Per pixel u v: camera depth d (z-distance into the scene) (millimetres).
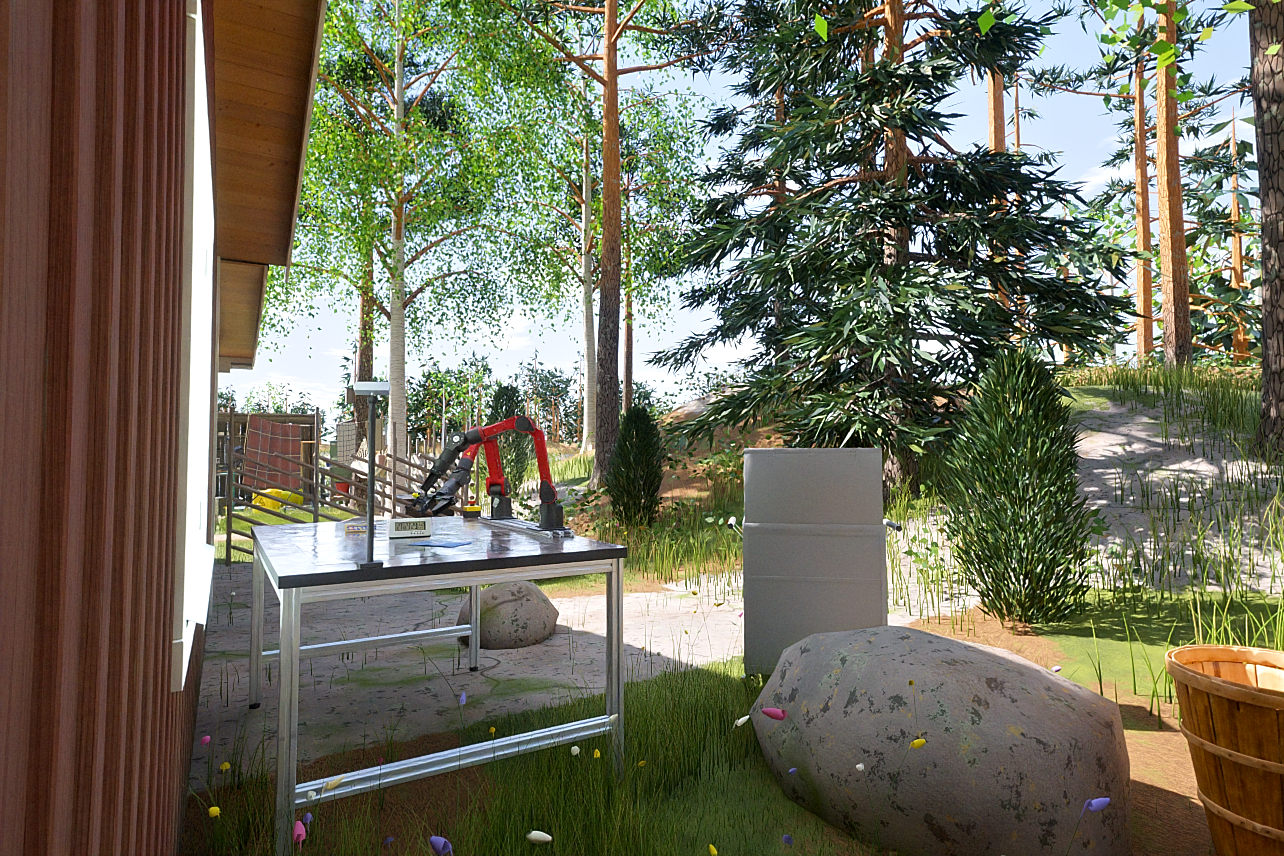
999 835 1774
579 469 11929
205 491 2611
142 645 791
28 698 381
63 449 397
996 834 1771
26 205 305
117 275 552
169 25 1058
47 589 391
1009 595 3905
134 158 663
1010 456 3911
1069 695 2054
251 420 7405
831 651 2257
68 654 409
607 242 10616
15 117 289
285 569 1857
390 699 3072
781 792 2200
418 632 3357
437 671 3465
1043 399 3951
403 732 2704
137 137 666
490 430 2643
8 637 294
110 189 533
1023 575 4182
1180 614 3818
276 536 2636
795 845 1916
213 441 4781
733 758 2459
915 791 1829
